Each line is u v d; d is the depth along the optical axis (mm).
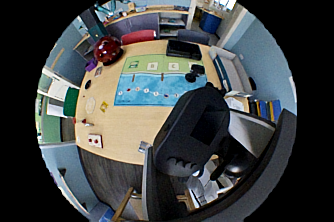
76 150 830
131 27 670
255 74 776
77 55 610
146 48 433
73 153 707
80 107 364
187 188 949
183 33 498
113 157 331
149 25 704
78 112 358
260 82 696
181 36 532
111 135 349
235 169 52
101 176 913
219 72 386
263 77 576
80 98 374
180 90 386
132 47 437
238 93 336
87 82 380
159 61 411
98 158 980
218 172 59
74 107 484
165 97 379
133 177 967
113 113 365
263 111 564
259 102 652
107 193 827
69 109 410
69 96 399
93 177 877
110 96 378
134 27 687
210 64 424
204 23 1220
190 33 488
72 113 453
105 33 426
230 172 58
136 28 718
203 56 433
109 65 412
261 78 639
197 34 483
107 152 333
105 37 216
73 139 982
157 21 638
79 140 328
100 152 330
